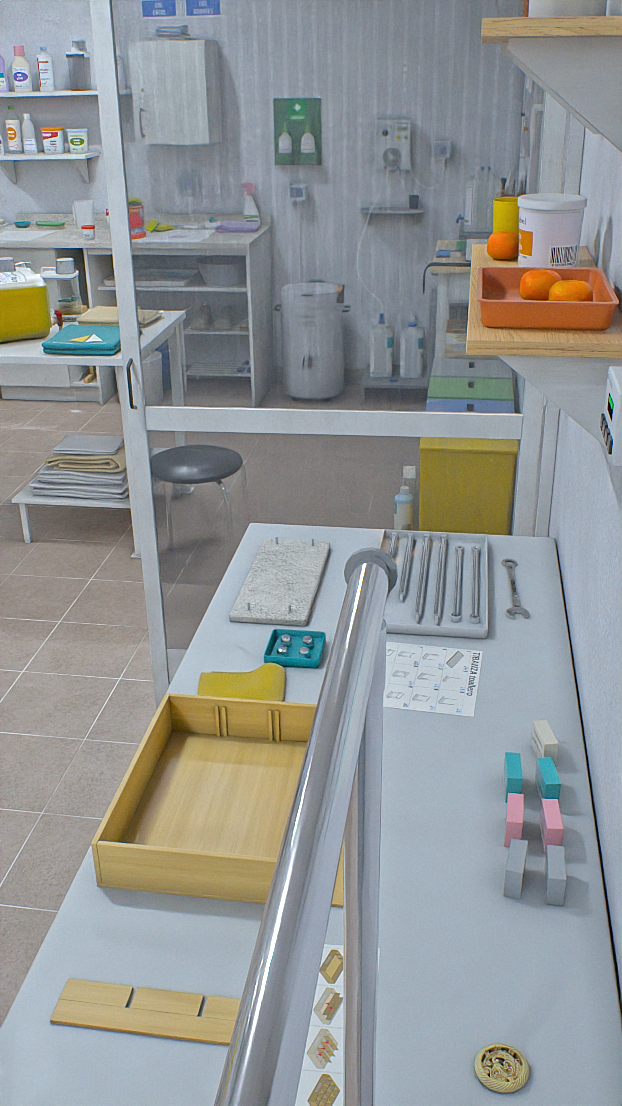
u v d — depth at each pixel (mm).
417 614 1967
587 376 1427
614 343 1324
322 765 453
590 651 1635
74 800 2713
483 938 1262
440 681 1781
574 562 1927
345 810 439
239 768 1564
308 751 469
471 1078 1088
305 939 366
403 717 1688
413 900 1322
